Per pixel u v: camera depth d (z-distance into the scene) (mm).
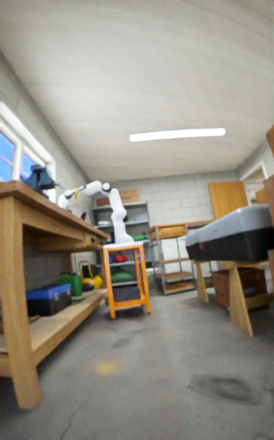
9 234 680
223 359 832
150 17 1242
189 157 3878
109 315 1912
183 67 1785
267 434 365
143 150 3419
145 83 1962
